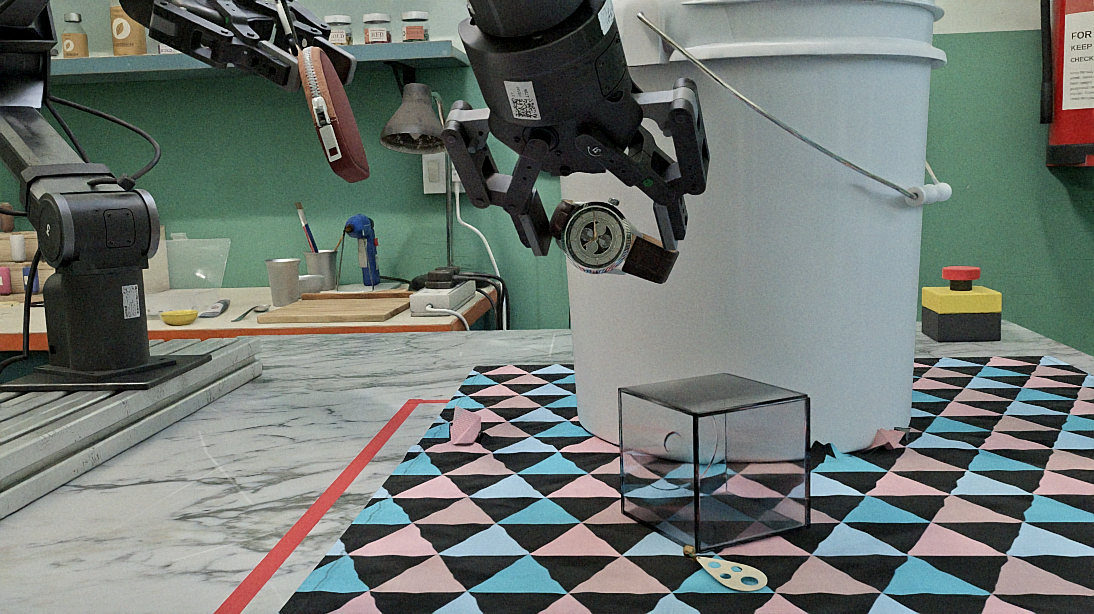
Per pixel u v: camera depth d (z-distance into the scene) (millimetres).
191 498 676
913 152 719
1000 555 531
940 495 627
